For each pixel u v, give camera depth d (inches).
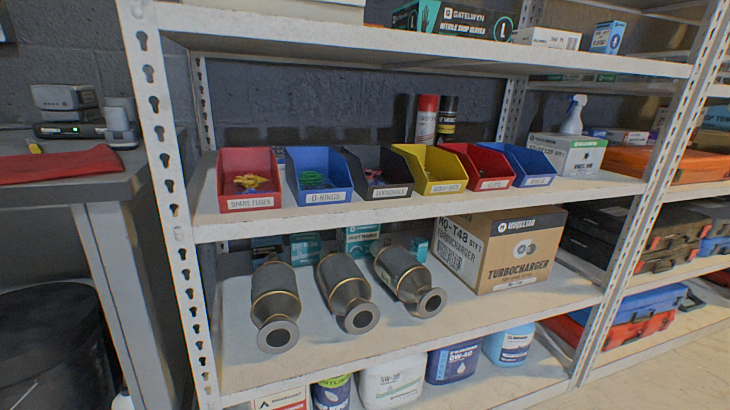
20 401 26.15
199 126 38.15
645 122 71.92
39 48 33.29
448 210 26.24
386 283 37.13
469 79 52.32
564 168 35.23
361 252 45.59
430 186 26.46
